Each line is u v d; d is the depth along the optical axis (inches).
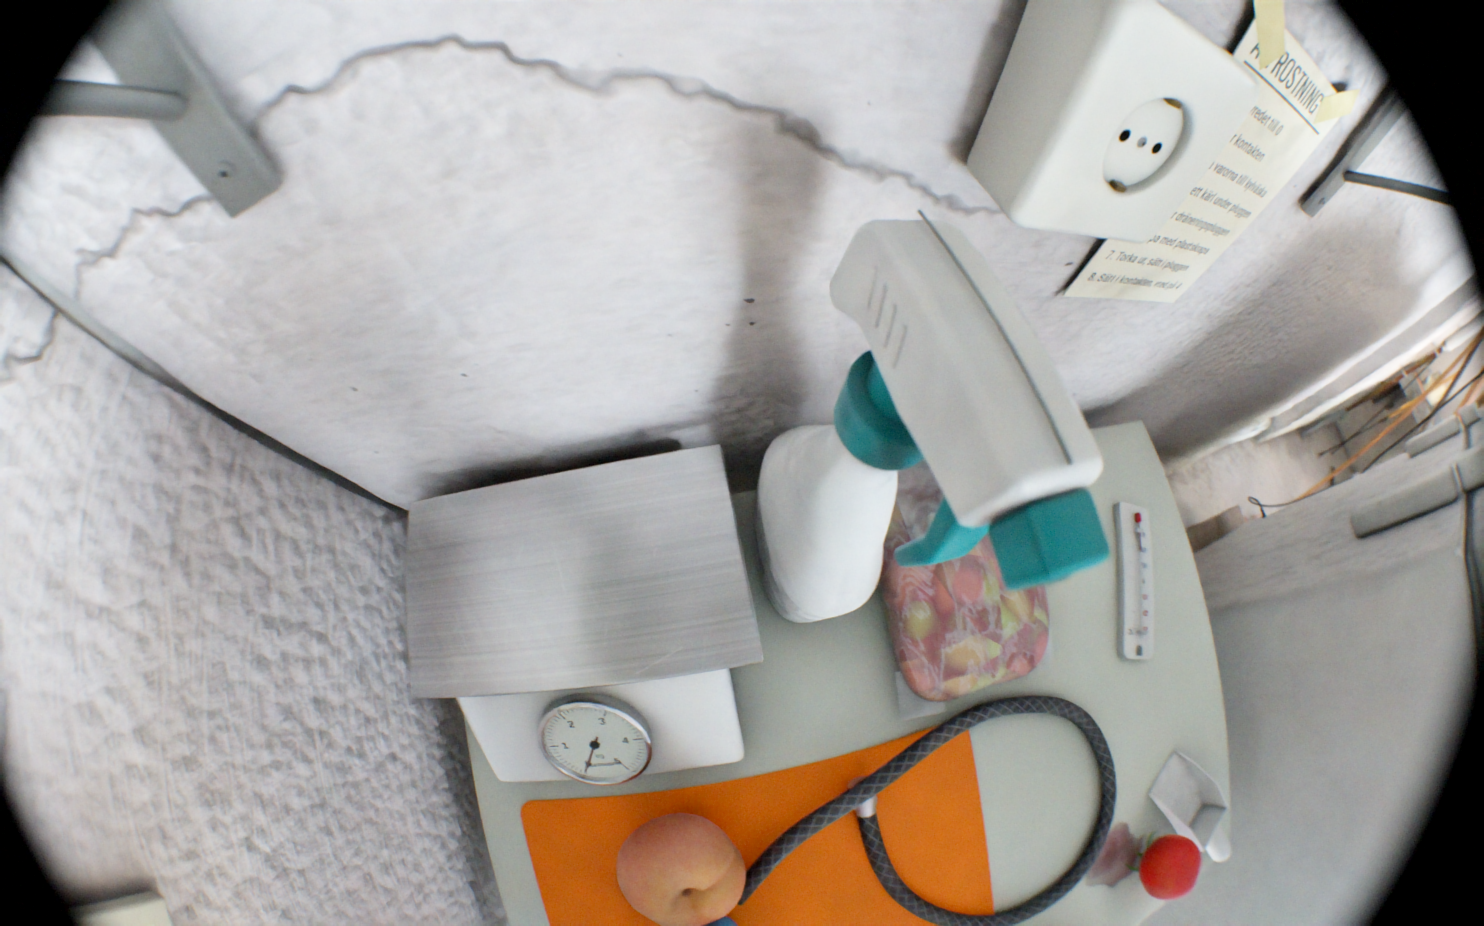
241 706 5.01
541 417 9.44
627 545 9.86
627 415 10.07
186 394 4.97
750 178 4.97
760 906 9.25
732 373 9.31
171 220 2.35
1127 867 8.40
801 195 5.30
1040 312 8.36
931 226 3.21
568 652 9.04
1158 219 3.92
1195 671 10.69
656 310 7.14
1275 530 19.97
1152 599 11.51
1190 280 6.81
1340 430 47.44
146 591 3.53
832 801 9.52
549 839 9.95
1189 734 9.86
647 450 12.07
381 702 9.28
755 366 9.24
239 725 4.80
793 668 11.78
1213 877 8.80
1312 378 16.75
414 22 2.18
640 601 9.43
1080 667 11.27
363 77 2.45
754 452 13.44
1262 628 9.91
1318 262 5.36
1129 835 8.88
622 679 8.85
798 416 11.76
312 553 8.14
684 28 3.00
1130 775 9.72
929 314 2.96
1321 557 9.26
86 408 2.53
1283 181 3.34
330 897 4.87
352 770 7.37
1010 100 3.38
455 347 6.59
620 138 4.12
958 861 9.40
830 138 4.48
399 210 4.01
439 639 9.08
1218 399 17.34
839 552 7.00
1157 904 7.44
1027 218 4.18
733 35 3.15
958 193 5.38
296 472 7.97
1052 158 3.31
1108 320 8.76
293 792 5.42
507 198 4.42
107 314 2.59
